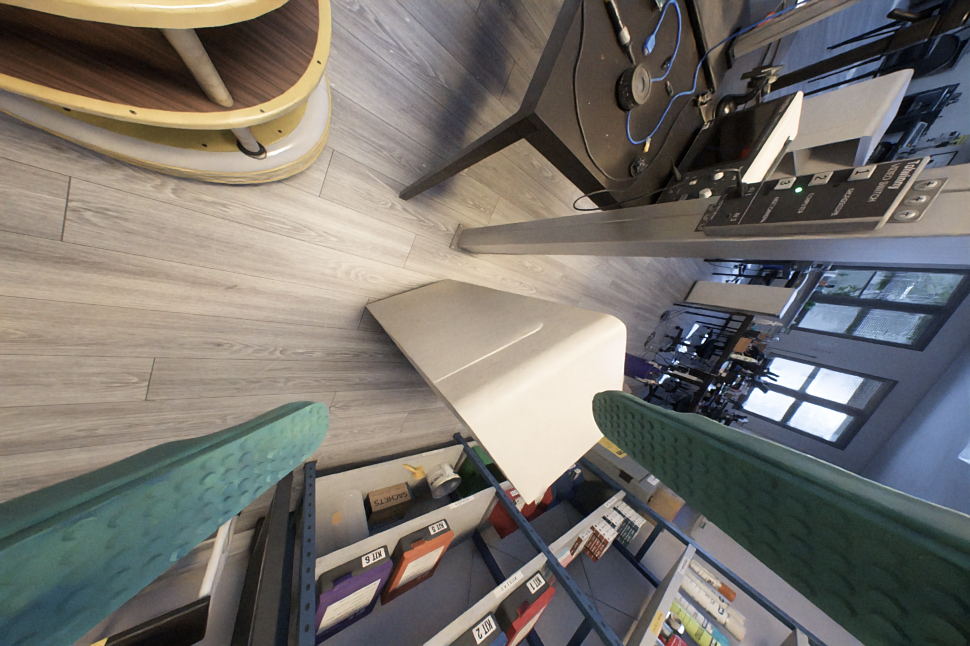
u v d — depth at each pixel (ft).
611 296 6.760
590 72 1.178
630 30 1.212
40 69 0.908
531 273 4.670
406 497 4.040
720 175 1.589
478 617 2.427
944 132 13.448
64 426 2.162
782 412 15.357
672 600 3.030
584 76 1.169
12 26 0.855
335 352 3.212
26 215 1.695
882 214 0.819
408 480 4.365
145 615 2.605
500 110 3.187
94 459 2.347
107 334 2.096
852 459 13.192
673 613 2.988
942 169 0.820
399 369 3.861
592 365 1.493
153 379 2.360
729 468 0.167
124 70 0.997
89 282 1.944
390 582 2.907
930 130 13.790
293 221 2.481
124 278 2.031
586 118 1.269
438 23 2.511
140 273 2.068
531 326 1.631
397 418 4.222
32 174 1.651
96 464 2.368
